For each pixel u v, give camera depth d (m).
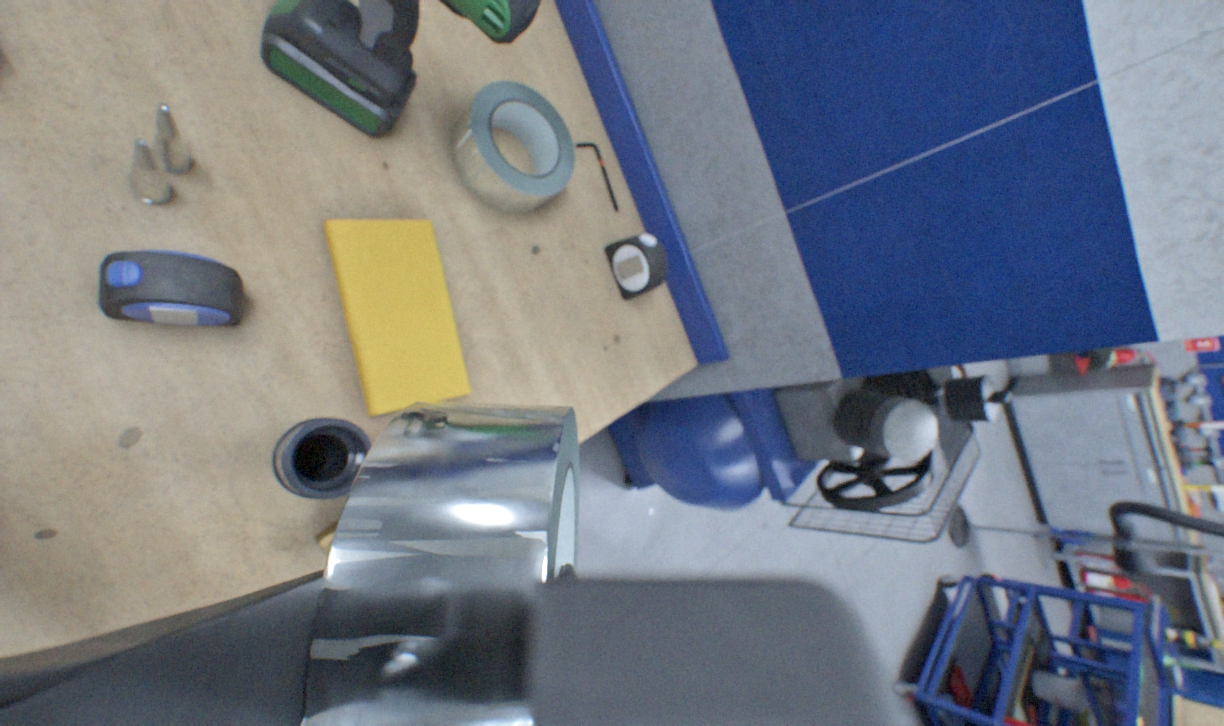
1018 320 0.444
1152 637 2.580
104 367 0.344
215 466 0.372
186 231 0.380
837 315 0.556
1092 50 0.357
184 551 0.356
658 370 0.663
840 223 0.515
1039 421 4.267
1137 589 4.482
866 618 2.603
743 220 0.589
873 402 1.042
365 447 0.324
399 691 0.111
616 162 0.665
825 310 0.563
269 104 0.425
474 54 0.553
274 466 0.318
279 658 0.102
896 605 2.815
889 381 1.154
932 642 3.024
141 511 0.346
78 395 0.335
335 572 0.116
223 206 0.396
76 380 0.336
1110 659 4.713
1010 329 0.451
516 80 0.583
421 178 0.497
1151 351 3.976
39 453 0.322
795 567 2.284
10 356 0.321
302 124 0.438
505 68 0.576
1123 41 0.347
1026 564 4.270
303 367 0.415
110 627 0.331
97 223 0.352
